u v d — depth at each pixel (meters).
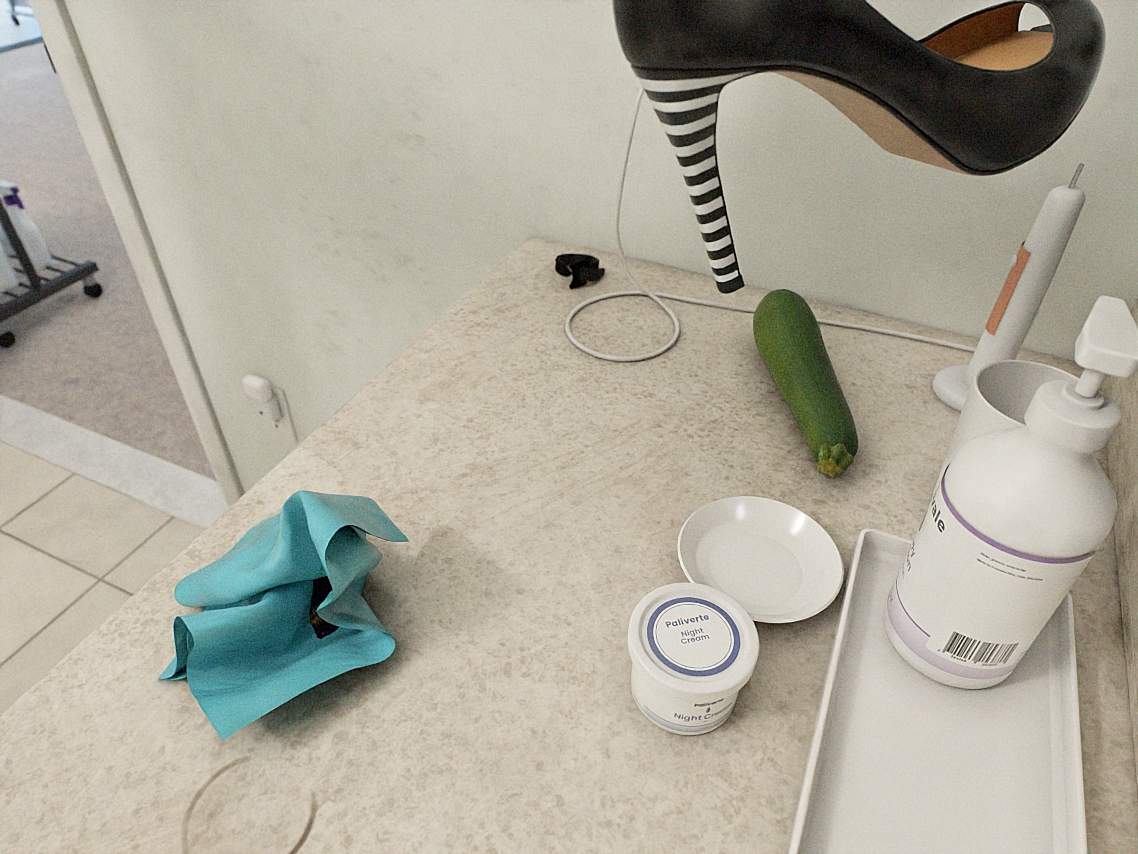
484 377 0.638
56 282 2.211
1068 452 0.337
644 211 0.763
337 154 0.887
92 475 1.763
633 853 0.361
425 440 0.579
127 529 1.646
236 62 0.871
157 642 0.444
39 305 2.310
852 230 0.686
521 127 0.766
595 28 0.679
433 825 0.370
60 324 2.235
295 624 0.429
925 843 0.362
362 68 0.805
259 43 0.842
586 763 0.393
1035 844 0.362
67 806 0.374
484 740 0.402
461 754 0.396
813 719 0.413
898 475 0.556
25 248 2.235
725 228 0.326
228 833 0.366
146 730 0.404
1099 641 0.452
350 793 0.381
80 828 0.367
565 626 0.456
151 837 0.364
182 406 1.959
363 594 0.471
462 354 0.663
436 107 0.795
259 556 0.429
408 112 0.813
